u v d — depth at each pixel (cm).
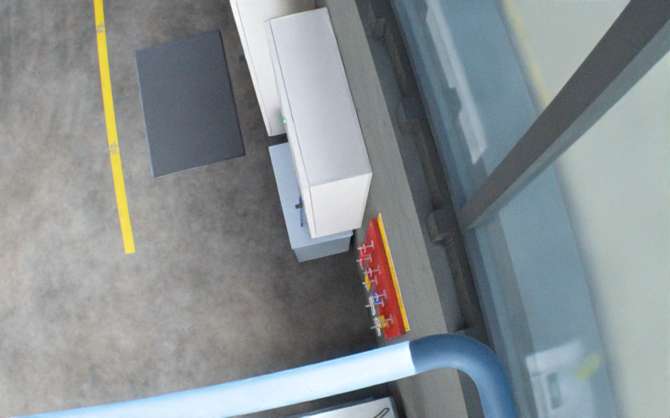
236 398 59.9
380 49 152.5
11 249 385.9
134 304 377.2
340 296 376.9
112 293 378.8
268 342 371.2
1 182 396.7
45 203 392.8
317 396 60.7
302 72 210.6
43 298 378.3
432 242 141.5
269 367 367.7
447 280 139.5
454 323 137.3
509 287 128.9
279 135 394.7
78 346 371.2
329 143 204.8
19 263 383.7
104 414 59.7
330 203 229.3
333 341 370.8
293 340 371.3
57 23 423.7
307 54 212.2
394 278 207.8
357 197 230.3
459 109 138.1
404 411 282.2
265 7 245.3
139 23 421.4
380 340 328.6
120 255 384.3
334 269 380.7
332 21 212.2
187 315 375.4
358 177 203.7
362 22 154.3
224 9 422.2
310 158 203.8
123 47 417.3
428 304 154.4
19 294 378.9
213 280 380.1
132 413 59.7
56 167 398.3
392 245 197.0
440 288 139.1
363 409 285.2
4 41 422.0
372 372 60.5
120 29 420.7
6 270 382.7
